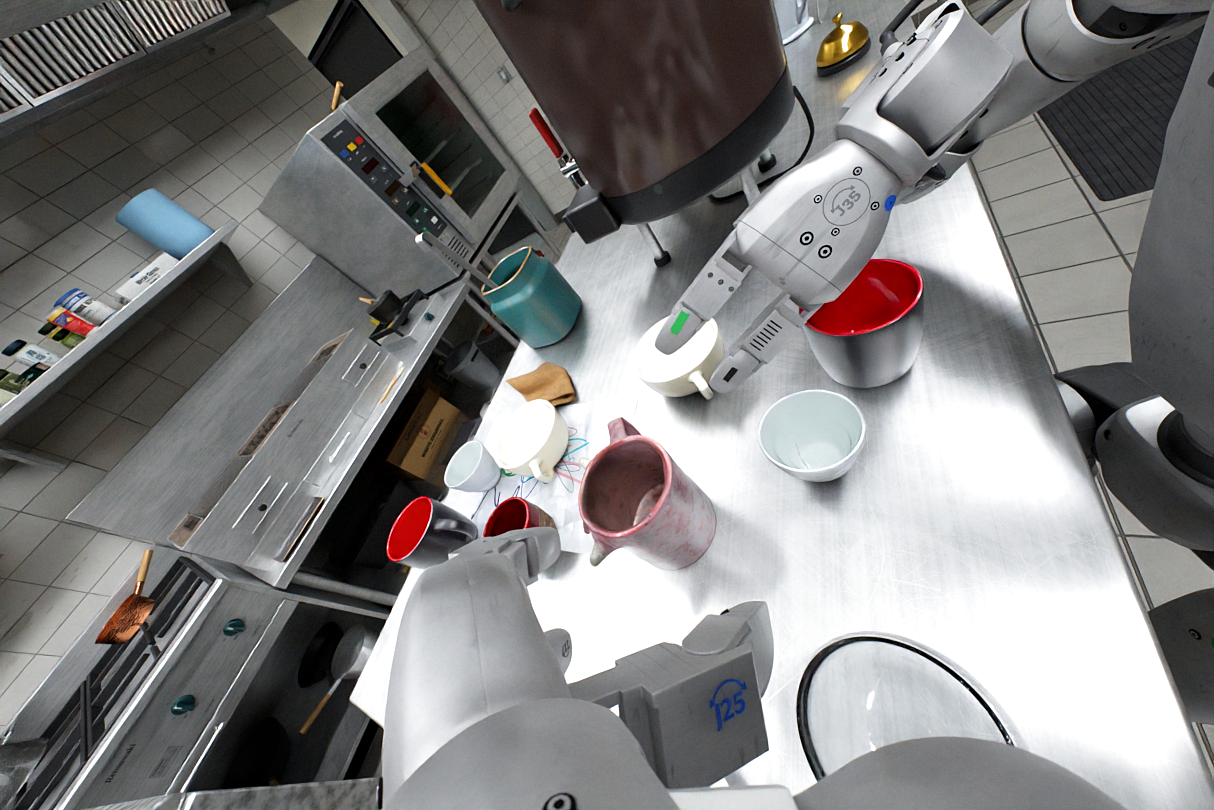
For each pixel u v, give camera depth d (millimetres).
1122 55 236
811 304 277
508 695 79
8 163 1413
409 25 2784
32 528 1371
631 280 693
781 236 252
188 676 1127
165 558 1573
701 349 482
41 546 1381
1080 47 234
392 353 2060
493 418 696
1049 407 274
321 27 2970
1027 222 1274
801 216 245
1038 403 278
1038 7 244
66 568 1417
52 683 1340
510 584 115
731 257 569
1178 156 203
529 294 639
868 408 342
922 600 255
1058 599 224
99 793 988
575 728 63
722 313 514
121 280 1594
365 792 787
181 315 1720
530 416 564
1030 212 1287
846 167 230
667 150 460
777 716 264
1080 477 246
